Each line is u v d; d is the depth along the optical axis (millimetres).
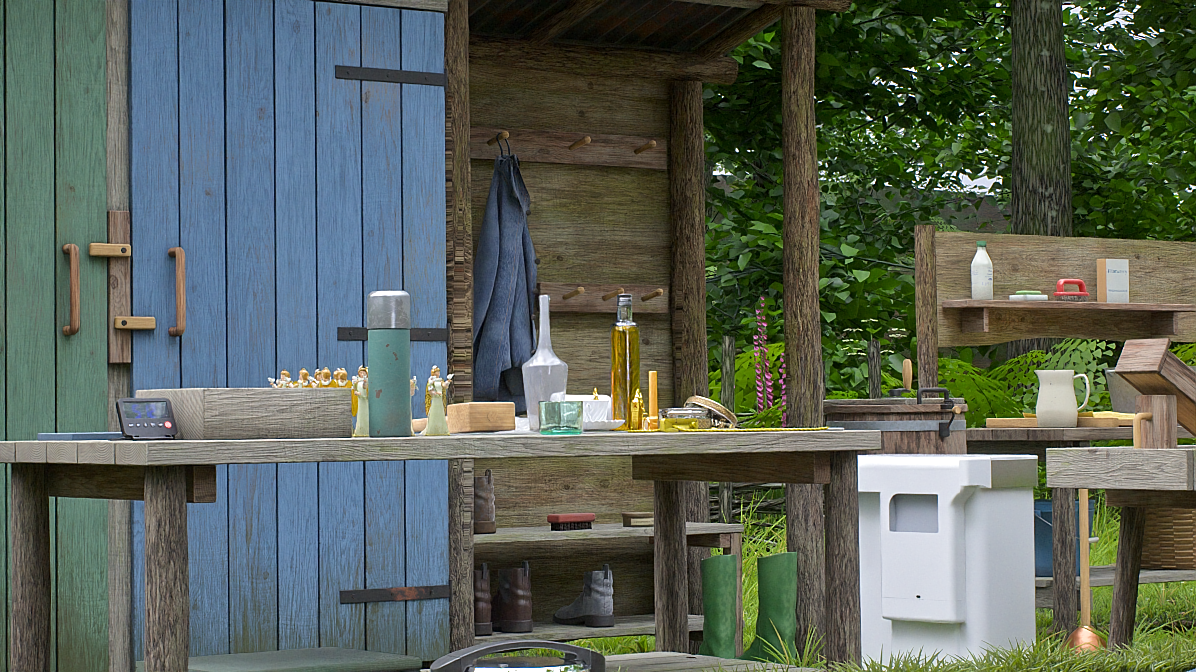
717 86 26403
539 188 8037
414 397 6923
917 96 26368
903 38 27098
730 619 7436
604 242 8171
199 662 4720
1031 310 9179
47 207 6345
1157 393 6168
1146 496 6230
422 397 6938
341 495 6786
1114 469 6054
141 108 6497
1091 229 21481
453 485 7026
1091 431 8380
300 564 6711
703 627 7528
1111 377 8989
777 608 7534
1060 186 20024
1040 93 20047
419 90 6963
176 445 4295
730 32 8163
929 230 8898
